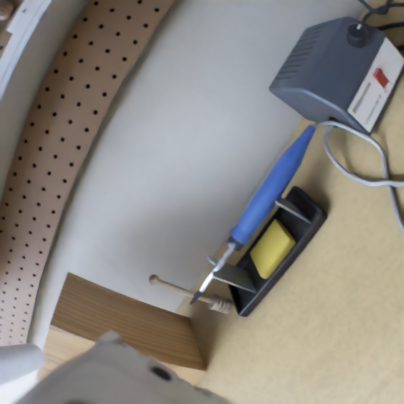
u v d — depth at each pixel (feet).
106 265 1.436
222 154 1.324
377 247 0.653
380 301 0.572
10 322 1.387
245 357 0.906
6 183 1.094
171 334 1.193
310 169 1.073
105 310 1.100
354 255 0.715
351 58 0.734
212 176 1.357
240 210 1.452
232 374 0.913
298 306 0.818
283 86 0.955
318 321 0.719
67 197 1.184
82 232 1.342
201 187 1.368
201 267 1.543
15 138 0.987
